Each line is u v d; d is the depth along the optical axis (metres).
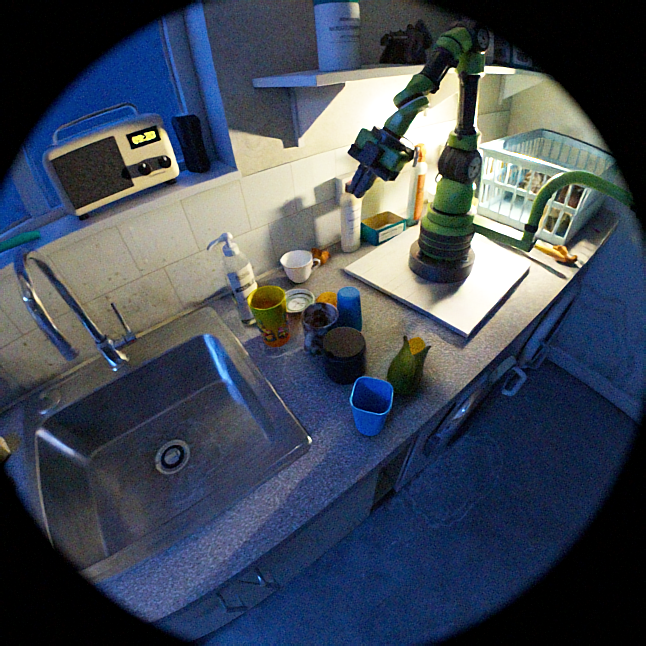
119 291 0.676
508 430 1.377
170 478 0.659
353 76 0.488
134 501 0.623
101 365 0.699
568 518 1.050
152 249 0.673
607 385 1.375
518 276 0.767
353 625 0.917
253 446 0.702
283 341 0.687
